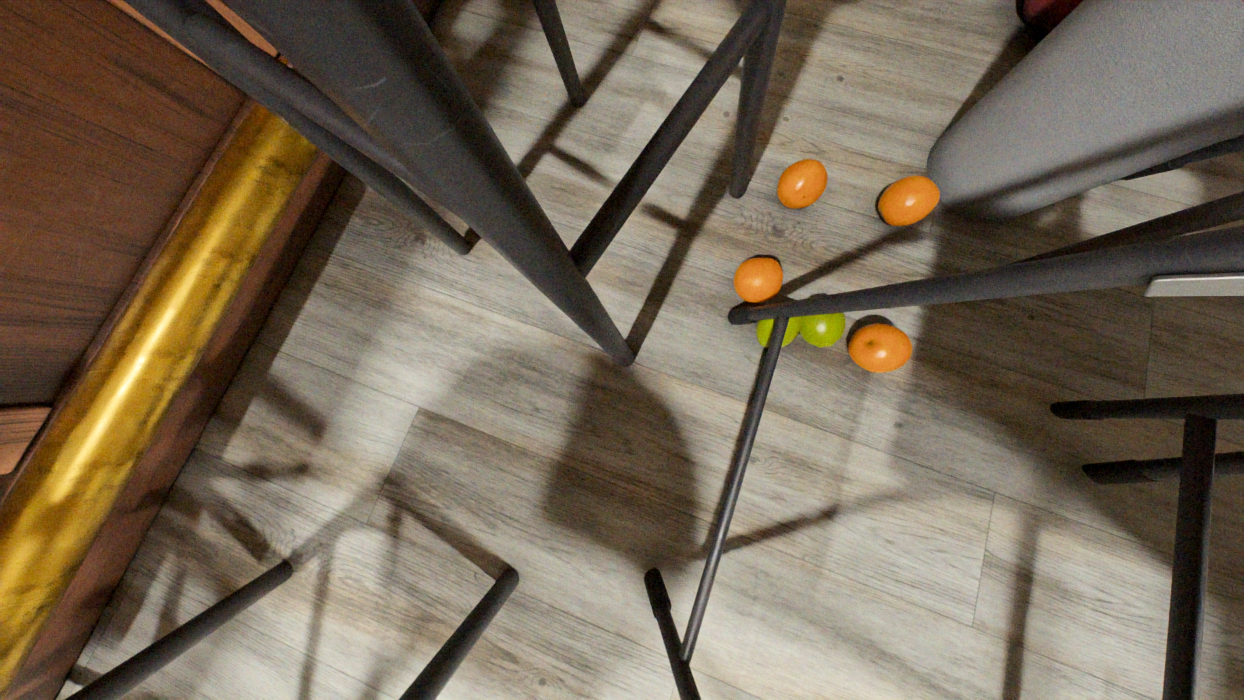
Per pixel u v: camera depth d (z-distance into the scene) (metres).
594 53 0.512
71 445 0.239
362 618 0.383
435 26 0.532
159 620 0.391
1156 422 0.391
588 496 0.398
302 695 0.372
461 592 0.385
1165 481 0.379
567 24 0.524
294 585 0.392
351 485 0.410
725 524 0.282
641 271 0.446
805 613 0.368
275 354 0.444
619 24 0.520
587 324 0.227
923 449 0.394
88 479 0.247
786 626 0.367
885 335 0.357
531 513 0.397
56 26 0.265
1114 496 0.378
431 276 0.456
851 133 0.472
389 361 0.437
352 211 0.478
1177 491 0.377
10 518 0.228
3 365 0.290
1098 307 0.417
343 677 0.373
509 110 0.499
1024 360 0.408
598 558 0.386
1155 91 0.251
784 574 0.376
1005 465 0.388
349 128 0.146
